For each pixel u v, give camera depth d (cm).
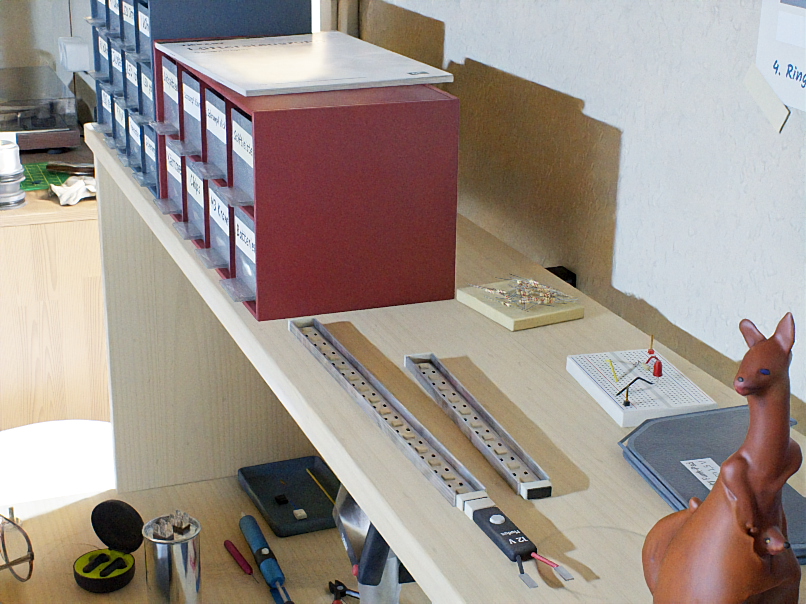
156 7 109.9
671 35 88.8
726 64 83.5
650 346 80.8
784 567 50.5
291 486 157.5
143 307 149.9
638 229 95.4
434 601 59.8
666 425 71.7
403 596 136.1
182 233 106.1
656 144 92.0
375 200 88.1
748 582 49.5
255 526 145.3
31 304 262.3
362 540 107.2
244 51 102.1
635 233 95.8
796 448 49.2
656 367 76.5
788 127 78.5
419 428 71.7
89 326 267.8
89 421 259.9
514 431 72.6
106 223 145.5
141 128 120.3
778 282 81.0
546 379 79.4
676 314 91.9
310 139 85.2
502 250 103.1
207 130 98.0
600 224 100.3
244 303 90.5
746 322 48.8
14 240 257.3
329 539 146.7
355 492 68.8
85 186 262.3
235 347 155.4
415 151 88.0
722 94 84.2
